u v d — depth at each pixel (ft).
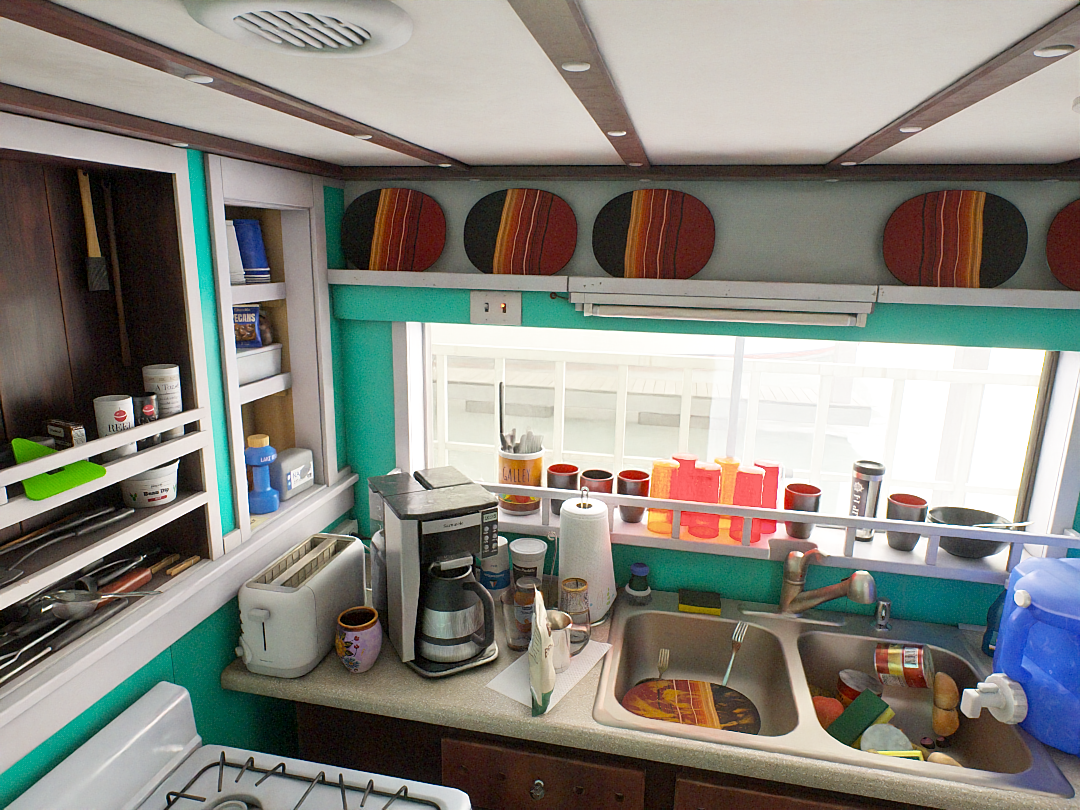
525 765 4.464
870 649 5.338
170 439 4.199
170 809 3.613
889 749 4.418
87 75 2.656
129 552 4.483
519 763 4.470
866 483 5.479
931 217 5.050
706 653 5.616
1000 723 4.482
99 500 4.220
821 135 3.657
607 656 4.989
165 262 4.132
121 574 4.320
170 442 4.099
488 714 4.381
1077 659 4.021
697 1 1.733
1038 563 4.446
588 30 1.911
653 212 5.453
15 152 3.169
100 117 3.266
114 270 4.125
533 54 2.239
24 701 3.167
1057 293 4.644
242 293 5.095
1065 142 3.716
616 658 4.982
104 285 4.034
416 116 3.359
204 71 2.411
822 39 2.019
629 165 4.807
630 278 5.206
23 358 3.667
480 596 4.625
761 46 2.100
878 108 2.954
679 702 5.042
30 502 3.215
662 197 5.409
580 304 5.359
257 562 4.992
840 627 5.458
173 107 3.260
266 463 5.234
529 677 4.584
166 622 4.119
